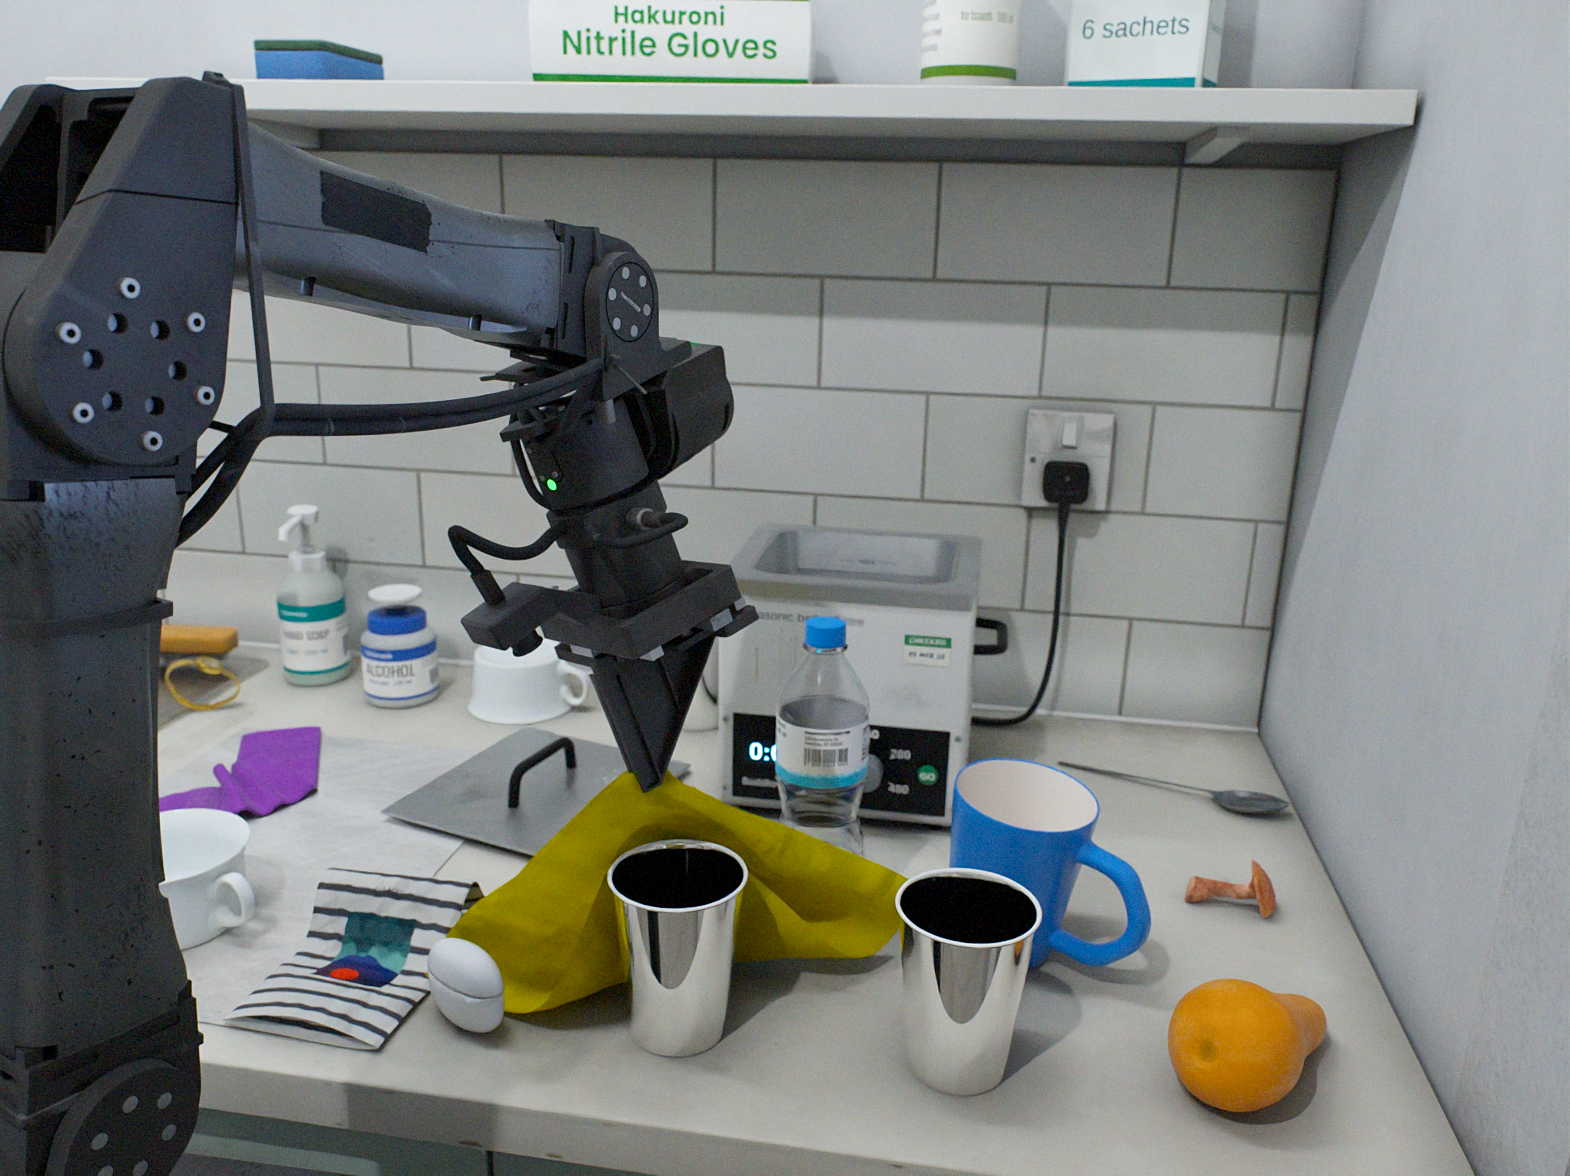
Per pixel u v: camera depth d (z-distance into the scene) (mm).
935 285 1077
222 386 397
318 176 434
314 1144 696
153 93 367
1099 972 766
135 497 390
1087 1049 694
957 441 1113
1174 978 762
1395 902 754
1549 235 607
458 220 496
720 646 917
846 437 1129
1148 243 1039
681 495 1171
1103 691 1156
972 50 888
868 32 1036
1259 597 1107
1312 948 798
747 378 1129
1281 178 1008
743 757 936
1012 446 1106
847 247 1081
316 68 948
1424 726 727
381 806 953
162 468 399
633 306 584
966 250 1065
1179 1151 619
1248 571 1102
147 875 423
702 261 1105
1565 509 569
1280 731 1065
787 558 1046
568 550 631
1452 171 747
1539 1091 554
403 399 1191
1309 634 994
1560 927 546
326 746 1056
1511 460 632
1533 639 593
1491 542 650
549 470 609
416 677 1139
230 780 937
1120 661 1145
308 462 1227
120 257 361
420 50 1102
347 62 974
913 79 1040
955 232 1062
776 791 941
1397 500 804
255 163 408
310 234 434
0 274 364
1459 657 682
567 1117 635
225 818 821
